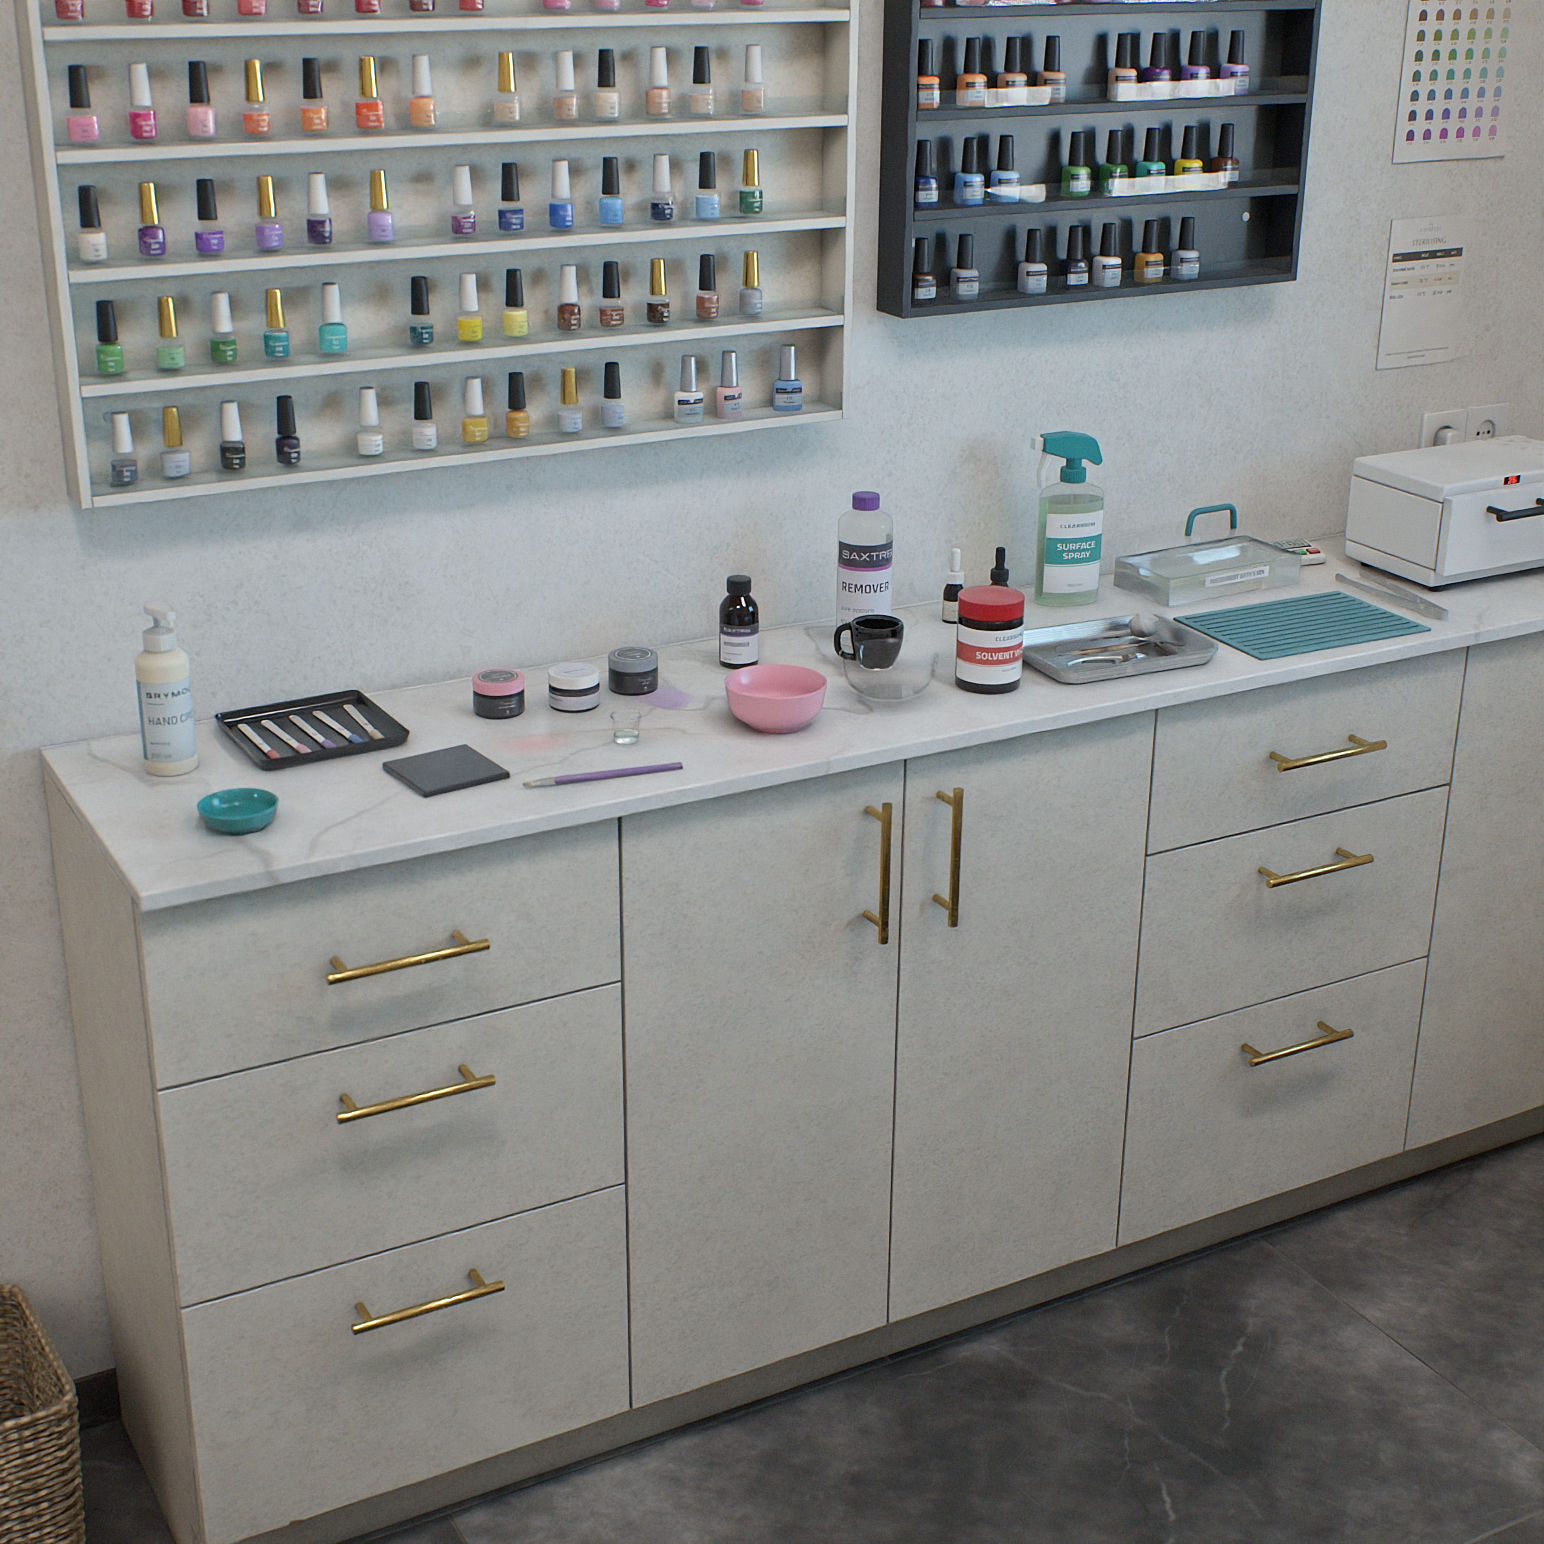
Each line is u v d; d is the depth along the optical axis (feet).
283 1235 7.574
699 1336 8.634
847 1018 8.474
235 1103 7.321
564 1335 8.308
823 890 8.218
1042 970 8.885
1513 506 9.814
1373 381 10.549
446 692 8.553
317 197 7.711
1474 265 10.621
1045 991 8.930
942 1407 9.152
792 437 9.104
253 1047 7.286
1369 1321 9.730
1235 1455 8.891
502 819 7.415
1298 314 10.192
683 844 7.849
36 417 7.625
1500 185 10.536
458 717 8.303
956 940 8.613
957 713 8.390
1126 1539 8.436
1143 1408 9.158
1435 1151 10.838
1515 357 10.952
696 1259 8.500
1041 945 8.838
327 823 7.371
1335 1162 10.160
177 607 8.083
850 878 8.261
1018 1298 9.747
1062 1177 9.325
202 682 8.222
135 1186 7.799
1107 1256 9.938
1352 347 10.416
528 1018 7.770
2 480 7.638
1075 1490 8.690
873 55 8.719
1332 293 10.250
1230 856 9.190
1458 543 9.722
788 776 7.892
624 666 8.489
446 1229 7.893
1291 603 9.654
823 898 8.230
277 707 8.279
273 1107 7.394
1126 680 8.751
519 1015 7.748
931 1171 8.948
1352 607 9.585
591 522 8.785
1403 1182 10.762
